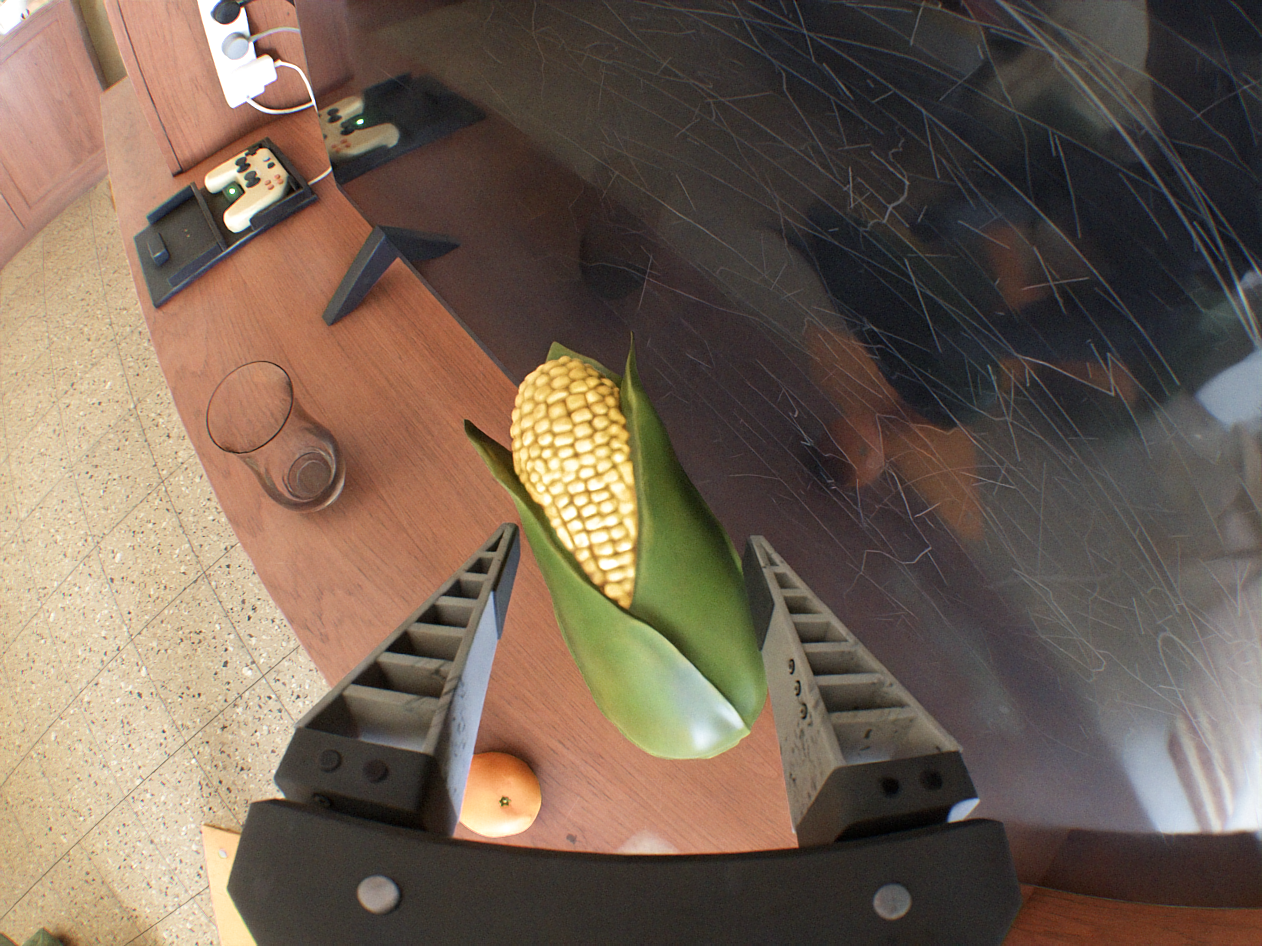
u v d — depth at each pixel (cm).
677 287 22.3
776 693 12.5
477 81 22.3
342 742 8.3
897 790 7.9
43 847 52.9
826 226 15.0
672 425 30.0
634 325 26.6
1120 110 6.4
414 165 33.5
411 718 9.7
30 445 88.3
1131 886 17.1
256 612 89.5
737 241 18.2
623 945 5.2
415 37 23.0
